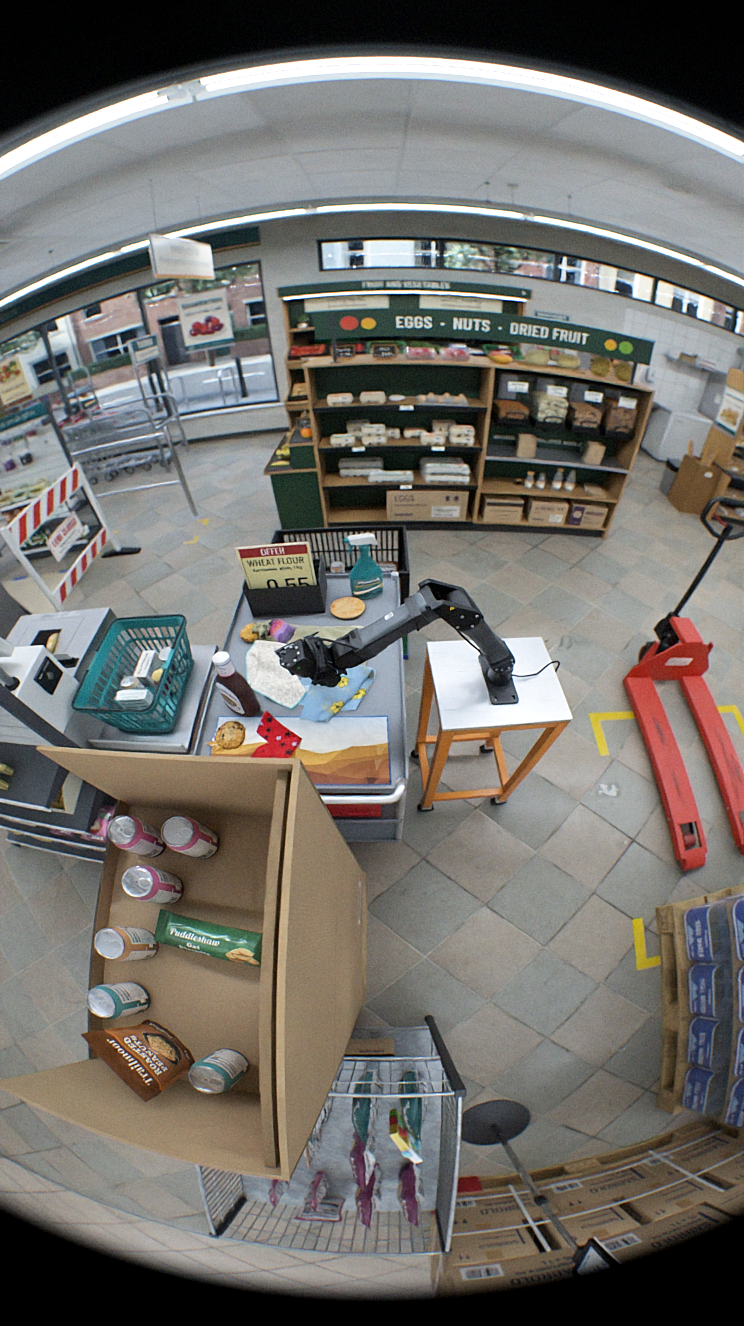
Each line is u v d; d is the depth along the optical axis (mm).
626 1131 660
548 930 1425
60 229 944
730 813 1602
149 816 714
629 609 2584
